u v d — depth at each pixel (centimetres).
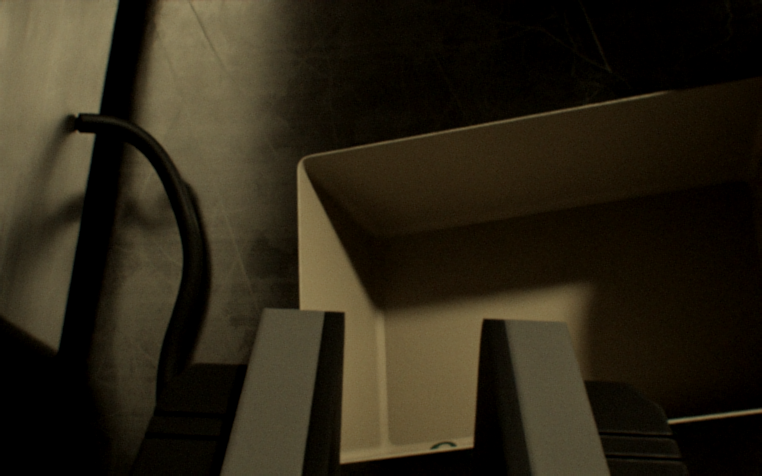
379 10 57.4
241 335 54.4
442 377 51.4
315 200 51.7
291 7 58.7
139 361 55.3
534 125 49.7
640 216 51.3
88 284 57.0
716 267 49.9
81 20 56.7
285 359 12.1
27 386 56.3
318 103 56.8
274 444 10.6
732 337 49.0
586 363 50.1
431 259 53.1
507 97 54.5
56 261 54.7
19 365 56.7
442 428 50.8
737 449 47.8
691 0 53.6
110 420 54.8
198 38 59.5
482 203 52.6
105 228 57.7
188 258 55.3
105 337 56.0
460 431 50.6
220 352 54.4
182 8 60.2
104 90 59.9
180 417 12.0
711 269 49.9
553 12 55.1
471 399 50.9
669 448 11.8
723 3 53.2
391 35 56.9
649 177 51.2
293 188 55.8
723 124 49.1
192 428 11.8
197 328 55.0
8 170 52.0
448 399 51.1
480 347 13.5
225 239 55.9
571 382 11.9
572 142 50.1
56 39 55.1
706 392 48.6
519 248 52.2
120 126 56.2
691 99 48.4
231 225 56.1
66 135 55.5
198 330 55.0
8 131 52.0
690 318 49.6
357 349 51.5
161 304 55.8
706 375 48.8
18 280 52.4
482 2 56.2
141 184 57.9
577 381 11.9
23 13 53.1
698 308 49.6
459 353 51.6
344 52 57.2
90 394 55.4
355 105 56.3
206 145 57.6
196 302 55.1
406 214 53.3
